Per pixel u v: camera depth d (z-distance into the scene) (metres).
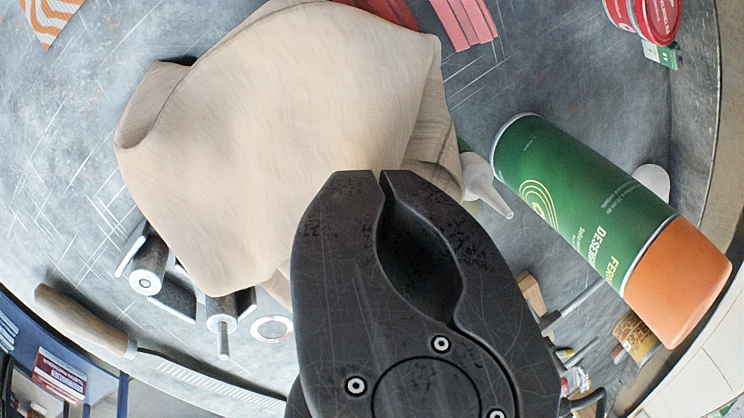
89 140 0.172
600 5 0.233
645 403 0.550
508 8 0.216
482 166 0.174
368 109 0.152
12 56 0.114
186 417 1.856
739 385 0.172
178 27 0.161
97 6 0.133
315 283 0.092
